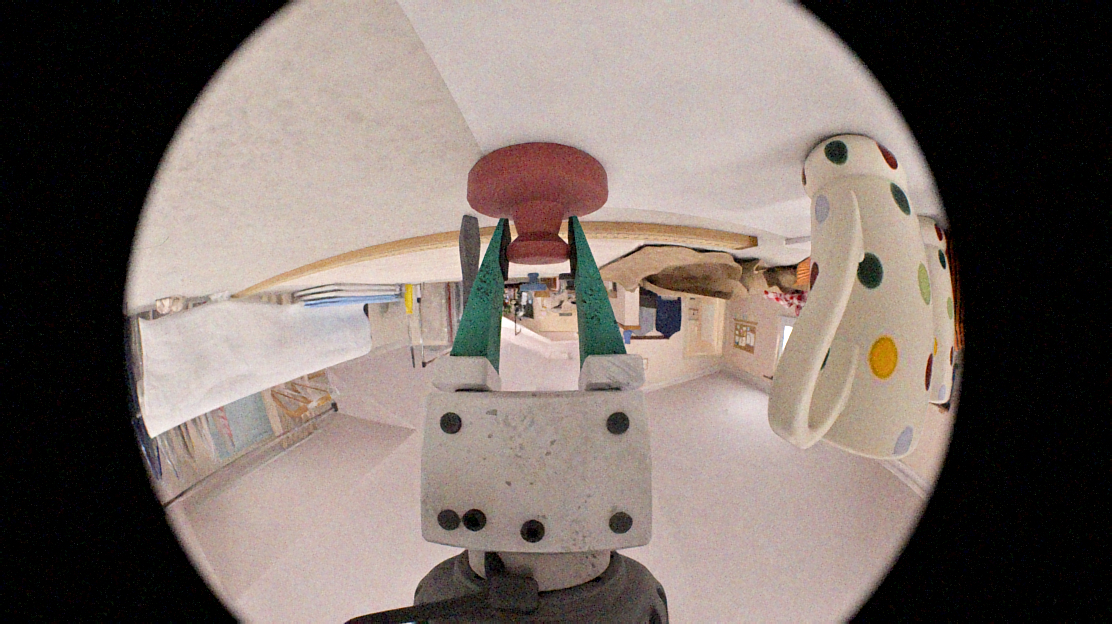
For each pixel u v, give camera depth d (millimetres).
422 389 3211
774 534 919
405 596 803
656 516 1653
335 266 265
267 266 195
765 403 2494
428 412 66
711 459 2070
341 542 910
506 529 53
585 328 98
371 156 77
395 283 738
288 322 486
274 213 88
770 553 797
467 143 84
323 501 1124
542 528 51
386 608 656
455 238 223
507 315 11738
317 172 72
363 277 488
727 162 80
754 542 969
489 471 60
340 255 240
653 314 4021
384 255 253
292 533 719
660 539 1399
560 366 6472
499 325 117
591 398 67
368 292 638
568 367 6372
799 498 1044
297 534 736
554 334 11653
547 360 7093
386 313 3841
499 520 54
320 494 1178
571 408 66
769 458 1656
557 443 63
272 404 1437
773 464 1558
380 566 919
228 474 776
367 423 2416
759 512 1190
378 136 65
